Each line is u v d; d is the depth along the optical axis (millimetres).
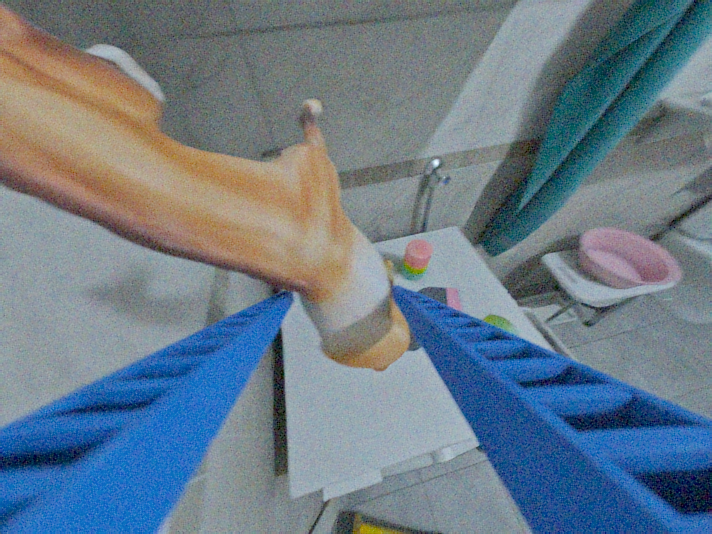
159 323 246
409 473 1004
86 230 192
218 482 284
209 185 54
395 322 113
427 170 613
